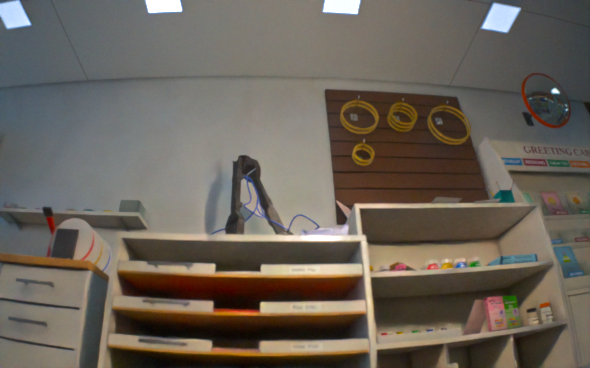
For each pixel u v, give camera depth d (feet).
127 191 6.219
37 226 5.785
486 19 6.238
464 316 5.348
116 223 5.693
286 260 4.367
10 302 3.508
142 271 3.584
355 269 3.704
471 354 4.936
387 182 6.467
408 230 5.526
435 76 7.649
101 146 6.659
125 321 3.728
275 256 4.233
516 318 4.432
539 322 4.642
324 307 3.502
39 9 5.778
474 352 4.860
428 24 6.460
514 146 6.577
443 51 7.022
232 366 4.901
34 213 5.395
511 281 5.141
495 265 4.454
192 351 3.232
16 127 6.823
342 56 7.228
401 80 7.790
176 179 6.381
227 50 7.050
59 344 3.352
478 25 6.389
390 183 6.460
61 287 3.658
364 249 3.800
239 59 7.267
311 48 7.051
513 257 4.587
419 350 4.717
